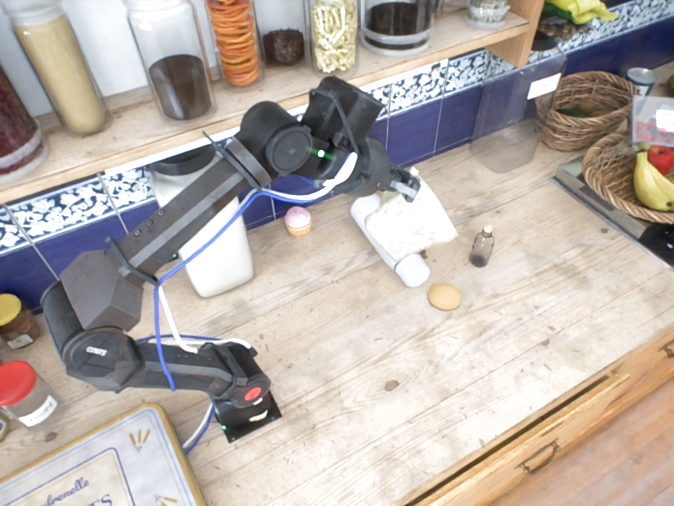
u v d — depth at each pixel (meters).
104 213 0.899
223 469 0.767
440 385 0.850
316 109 0.514
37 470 0.712
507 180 1.199
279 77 0.796
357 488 0.743
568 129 1.261
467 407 0.823
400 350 0.897
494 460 0.854
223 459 0.777
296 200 0.546
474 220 1.112
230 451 0.785
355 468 0.763
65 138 0.700
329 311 0.958
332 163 0.538
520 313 0.943
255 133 0.486
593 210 1.115
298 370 0.876
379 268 1.026
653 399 1.740
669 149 1.072
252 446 0.789
